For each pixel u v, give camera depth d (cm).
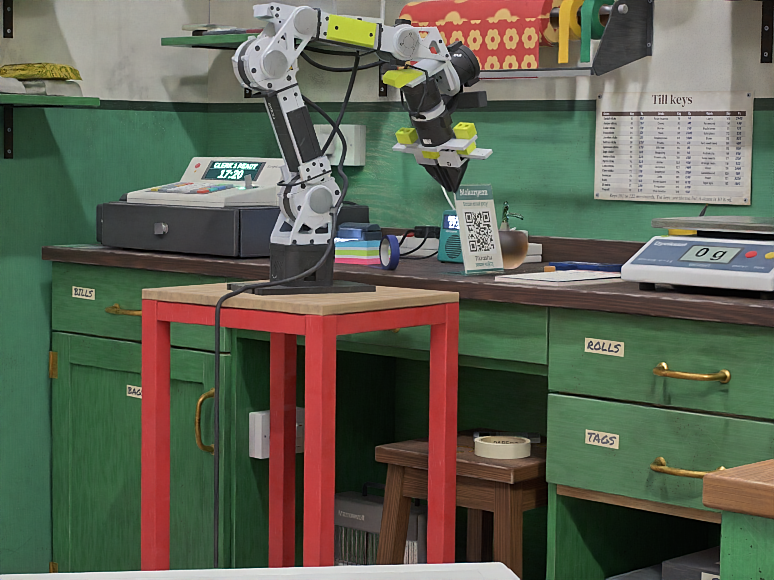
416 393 370.8
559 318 284.8
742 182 315.0
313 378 264.2
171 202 353.8
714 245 276.2
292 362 310.7
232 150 408.3
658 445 272.8
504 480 292.9
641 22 325.9
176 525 354.9
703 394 266.7
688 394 268.5
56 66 360.7
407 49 288.2
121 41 394.3
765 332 258.8
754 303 258.9
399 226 373.4
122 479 366.2
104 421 369.4
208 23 411.9
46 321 384.7
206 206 346.2
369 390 369.3
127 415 364.0
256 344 345.5
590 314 280.5
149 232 355.7
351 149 377.0
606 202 336.3
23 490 383.3
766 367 259.0
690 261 274.1
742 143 314.6
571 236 342.4
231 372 343.1
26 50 376.4
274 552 312.9
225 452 343.1
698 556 288.0
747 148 314.0
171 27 404.2
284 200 285.5
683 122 322.9
